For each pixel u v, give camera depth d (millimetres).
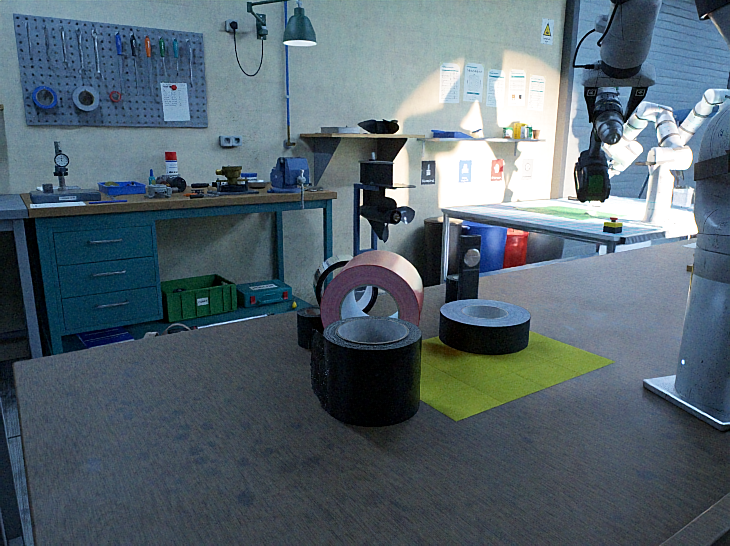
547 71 4923
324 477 492
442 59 4240
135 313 2630
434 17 4118
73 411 605
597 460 522
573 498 466
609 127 976
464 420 595
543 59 4863
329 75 3733
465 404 630
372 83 3935
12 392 2619
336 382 583
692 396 620
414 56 4089
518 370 724
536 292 1094
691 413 608
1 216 2227
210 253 3521
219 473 496
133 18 3002
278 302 3438
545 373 715
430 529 428
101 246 2485
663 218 3103
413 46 4066
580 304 1017
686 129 3697
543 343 820
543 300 1040
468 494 470
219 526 429
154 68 3098
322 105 3750
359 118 3933
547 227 3084
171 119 3205
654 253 1484
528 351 789
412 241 4443
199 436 558
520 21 4616
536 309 985
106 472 496
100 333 2812
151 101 3141
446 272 3889
